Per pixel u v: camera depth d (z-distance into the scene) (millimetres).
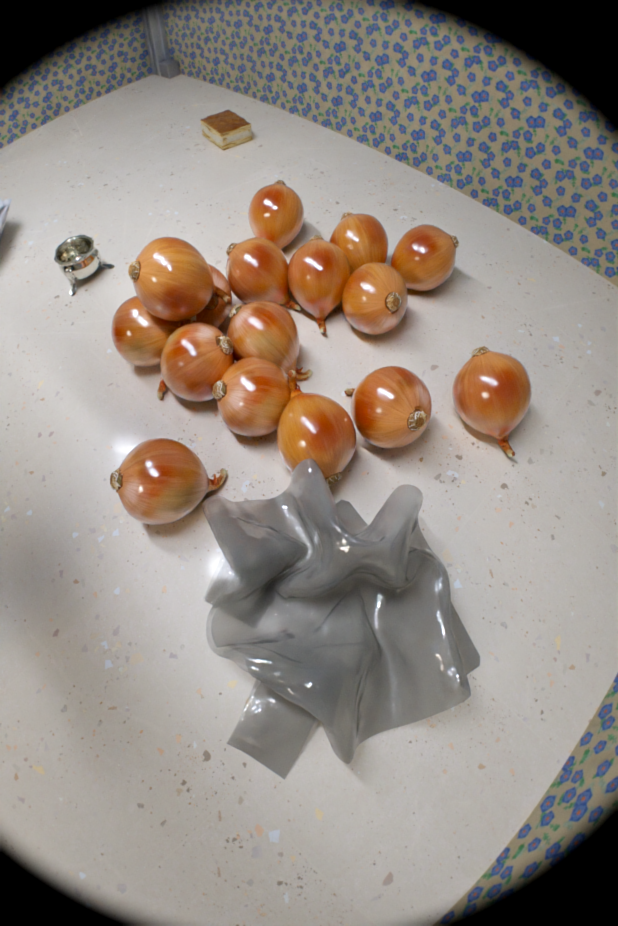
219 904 271
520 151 527
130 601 376
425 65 533
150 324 430
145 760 319
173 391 433
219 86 858
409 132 633
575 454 430
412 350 495
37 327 531
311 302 484
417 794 304
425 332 507
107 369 494
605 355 489
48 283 569
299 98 738
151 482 343
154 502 347
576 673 336
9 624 367
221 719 333
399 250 496
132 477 346
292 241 588
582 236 540
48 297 556
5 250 613
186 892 275
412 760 315
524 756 311
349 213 507
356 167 676
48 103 802
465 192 636
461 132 571
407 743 321
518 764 308
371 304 446
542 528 395
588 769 272
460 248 577
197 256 388
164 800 306
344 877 279
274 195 514
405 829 293
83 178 696
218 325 490
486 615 362
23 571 389
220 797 307
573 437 439
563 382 471
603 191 476
